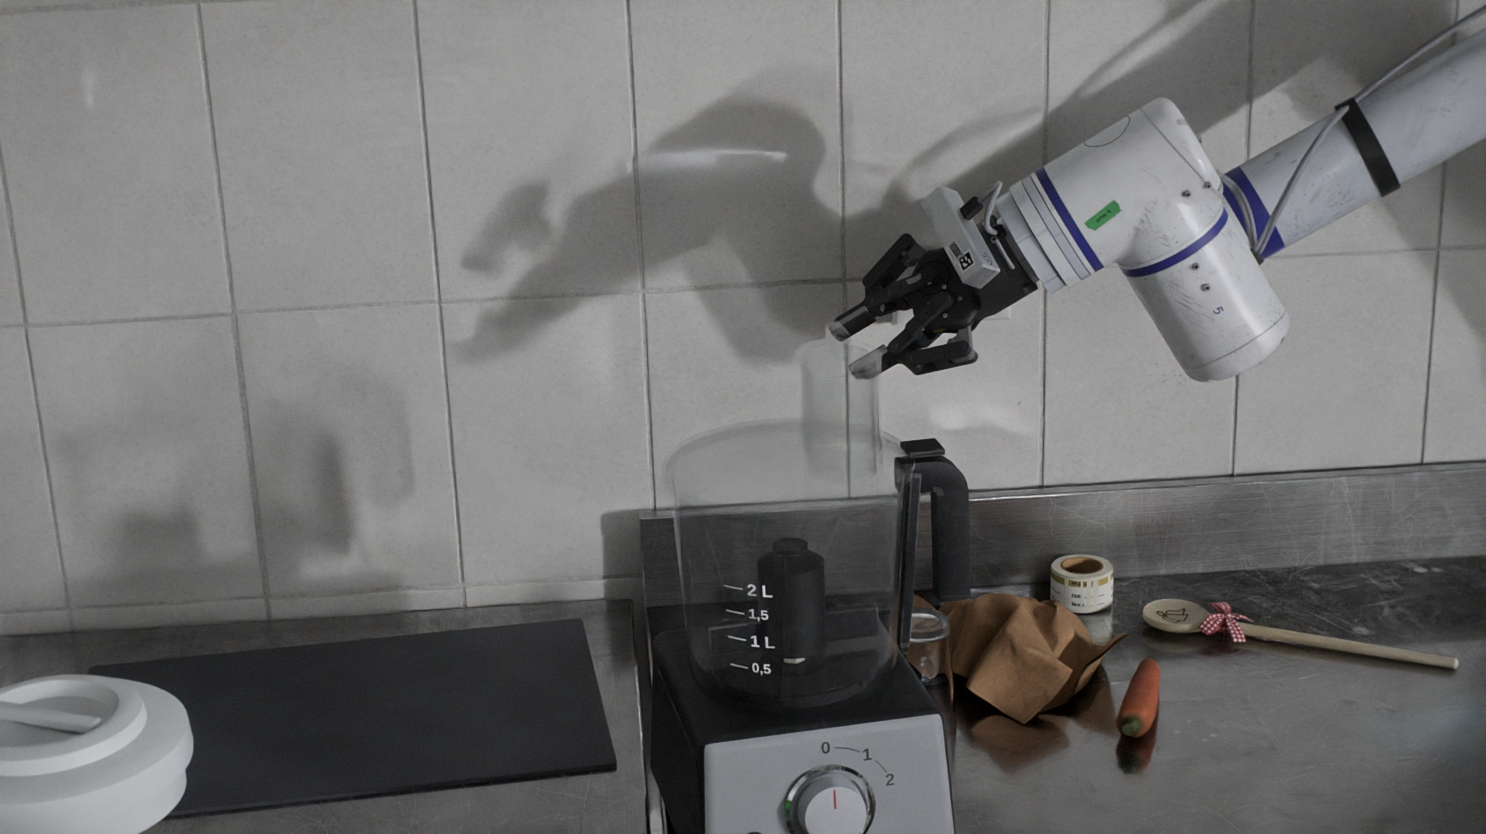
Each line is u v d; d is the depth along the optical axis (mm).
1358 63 2204
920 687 1797
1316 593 2287
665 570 2299
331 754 2027
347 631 2282
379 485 2285
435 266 2212
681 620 2279
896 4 2152
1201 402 2318
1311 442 2342
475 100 2155
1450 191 2257
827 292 2247
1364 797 1900
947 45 2169
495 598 2337
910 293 1937
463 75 2146
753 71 2164
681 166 2192
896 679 1810
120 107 2133
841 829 1736
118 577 2300
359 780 1980
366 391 2249
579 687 2136
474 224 2197
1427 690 2079
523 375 2255
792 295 2246
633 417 2279
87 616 2312
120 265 2186
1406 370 2322
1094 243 1868
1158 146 1844
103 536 2283
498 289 2222
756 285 2242
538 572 2331
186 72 2126
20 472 2252
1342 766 1951
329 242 2193
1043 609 2121
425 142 2168
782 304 2248
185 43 2116
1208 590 2303
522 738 2043
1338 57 2201
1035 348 2285
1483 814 1867
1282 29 2187
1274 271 2273
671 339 2253
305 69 2133
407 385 2250
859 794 1749
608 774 1983
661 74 2159
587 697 2116
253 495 2281
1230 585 2312
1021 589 2321
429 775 1984
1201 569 2342
